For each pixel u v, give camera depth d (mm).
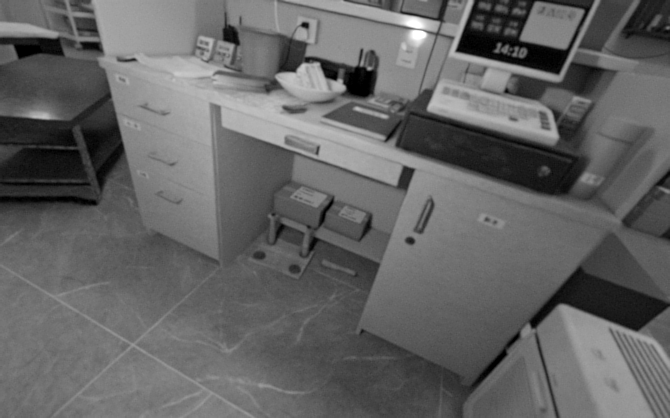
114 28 899
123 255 1187
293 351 982
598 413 454
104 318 958
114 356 868
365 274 1353
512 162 590
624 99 700
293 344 1003
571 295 792
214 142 901
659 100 586
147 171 1075
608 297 757
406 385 957
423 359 1046
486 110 625
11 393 751
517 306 752
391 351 1049
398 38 1074
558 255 652
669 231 2300
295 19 1180
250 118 808
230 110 821
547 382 615
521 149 574
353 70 1186
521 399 648
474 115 605
